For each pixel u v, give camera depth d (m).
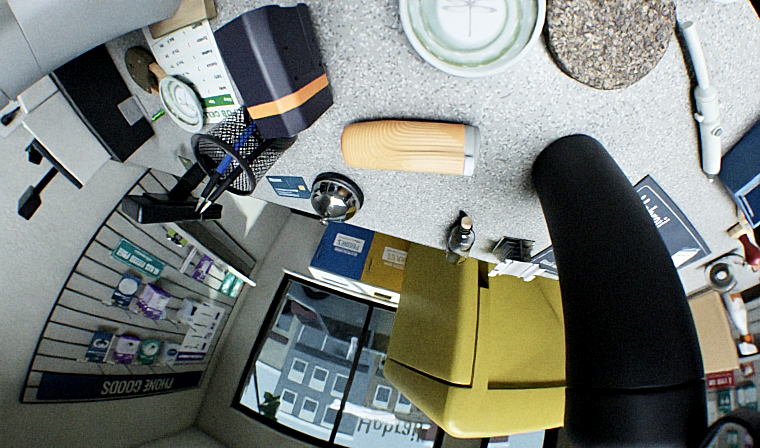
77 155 0.138
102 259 0.406
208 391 1.074
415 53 0.127
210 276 1.094
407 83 0.150
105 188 0.395
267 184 0.340
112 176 0.414
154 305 0.614
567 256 0.107
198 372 0.976
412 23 0.097
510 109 0.139
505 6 0.074
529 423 0.310
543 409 0.328
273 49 0.092
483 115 0.153
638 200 0.074
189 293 0.921
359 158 0.178
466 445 1.020
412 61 0.133
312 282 1.774
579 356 0.072
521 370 0.404
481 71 0.109
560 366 0.408
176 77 0.169
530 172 0.181
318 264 1.493
